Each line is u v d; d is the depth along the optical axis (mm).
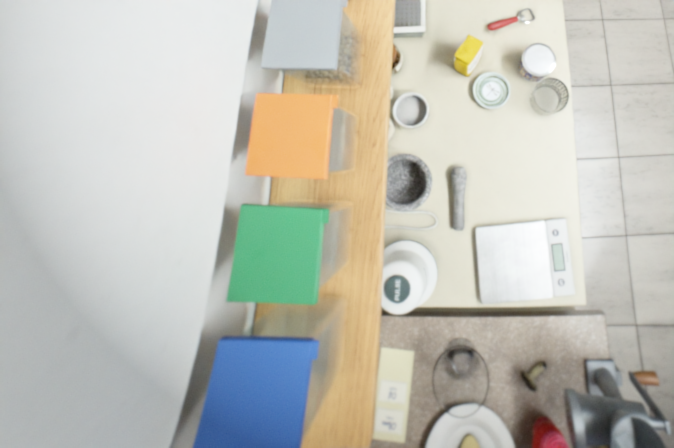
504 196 965
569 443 777
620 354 1515
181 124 385
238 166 487
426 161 1003
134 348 325
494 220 944
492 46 1113
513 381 815
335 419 460
